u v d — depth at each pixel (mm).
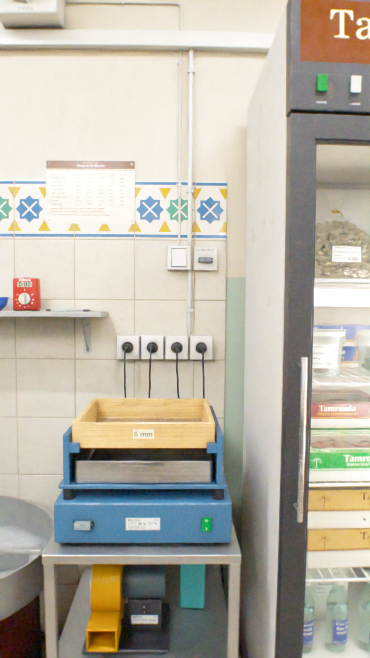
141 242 1613
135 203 1605
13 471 1649
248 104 1600
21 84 1576
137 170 1604
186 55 1585
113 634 1187
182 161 1606
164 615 1326
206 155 1607
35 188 1593
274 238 1120
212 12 1578
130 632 1253
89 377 1636
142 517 1117
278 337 1071
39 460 1649
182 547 1126
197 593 1374
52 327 1623
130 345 1586
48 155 1593
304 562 1021
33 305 1529
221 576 1552
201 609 1377
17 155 1590
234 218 1623
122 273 1618
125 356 1507
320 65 958
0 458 1645
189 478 1135
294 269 982
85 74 1580
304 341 991
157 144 1600
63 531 1114
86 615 1342
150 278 1622
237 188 1616
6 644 1214
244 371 1598
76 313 1477
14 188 1593
